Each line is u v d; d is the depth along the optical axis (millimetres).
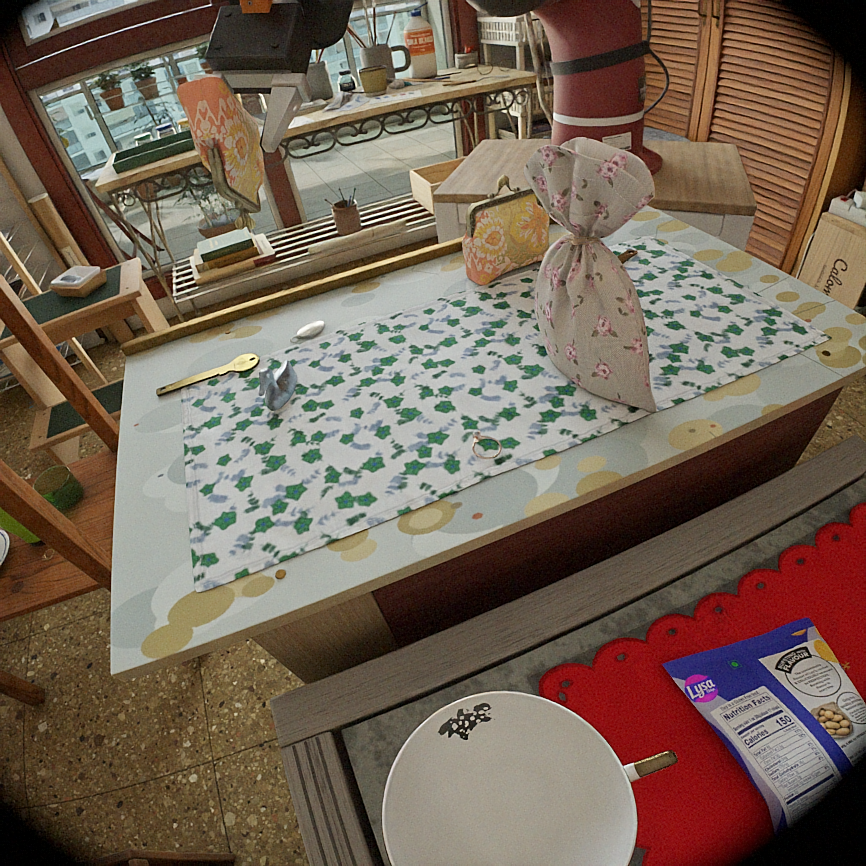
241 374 452
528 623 341
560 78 683
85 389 868
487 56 1669
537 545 372
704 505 448
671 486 389
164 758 812
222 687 899
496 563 368
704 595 334
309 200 2725
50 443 1175
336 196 2705
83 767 806
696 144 813
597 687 302
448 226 813
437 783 200
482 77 1452
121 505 357
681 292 446
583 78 653
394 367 426
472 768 210
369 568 293
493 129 1865
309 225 1955
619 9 587
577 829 181
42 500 612
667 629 320
